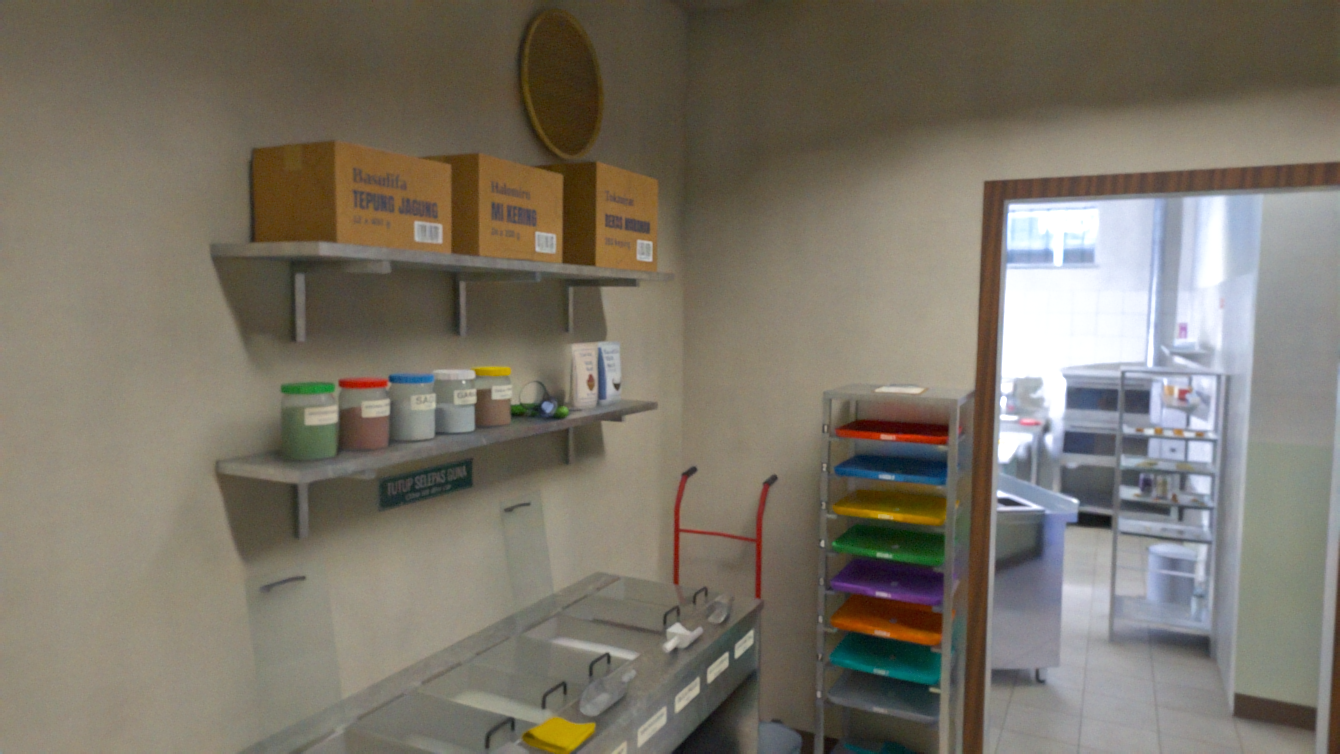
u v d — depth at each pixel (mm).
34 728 1539
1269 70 2785
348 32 2072
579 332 3012
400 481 2280
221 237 1804
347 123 2079
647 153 3385
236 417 1852
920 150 3261
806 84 3436
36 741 1544
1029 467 8277
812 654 3563
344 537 2127
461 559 2515
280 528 1963
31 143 1492
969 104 3177
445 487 2435
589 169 2549
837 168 3401
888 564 3362
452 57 2390
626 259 2713
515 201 2204
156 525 1711
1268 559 3967
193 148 1743
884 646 3315
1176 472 4785
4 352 1469
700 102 3637
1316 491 3876
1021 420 7777
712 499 3720
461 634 2531
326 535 2078
